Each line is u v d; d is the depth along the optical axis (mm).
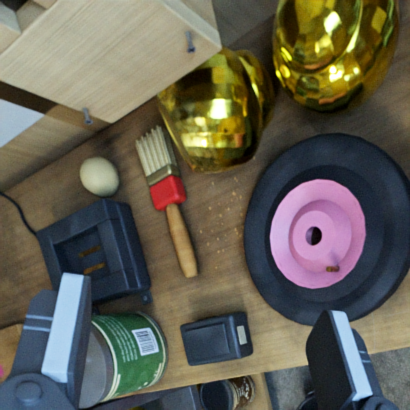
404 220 520
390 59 491
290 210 582
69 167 826
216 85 517
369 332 613
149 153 703
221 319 675
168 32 367
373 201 534
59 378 105
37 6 326
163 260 765
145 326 772
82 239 800
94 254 794
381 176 522
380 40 460
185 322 770
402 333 591
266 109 567
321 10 433
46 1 315
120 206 751
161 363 790
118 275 742
